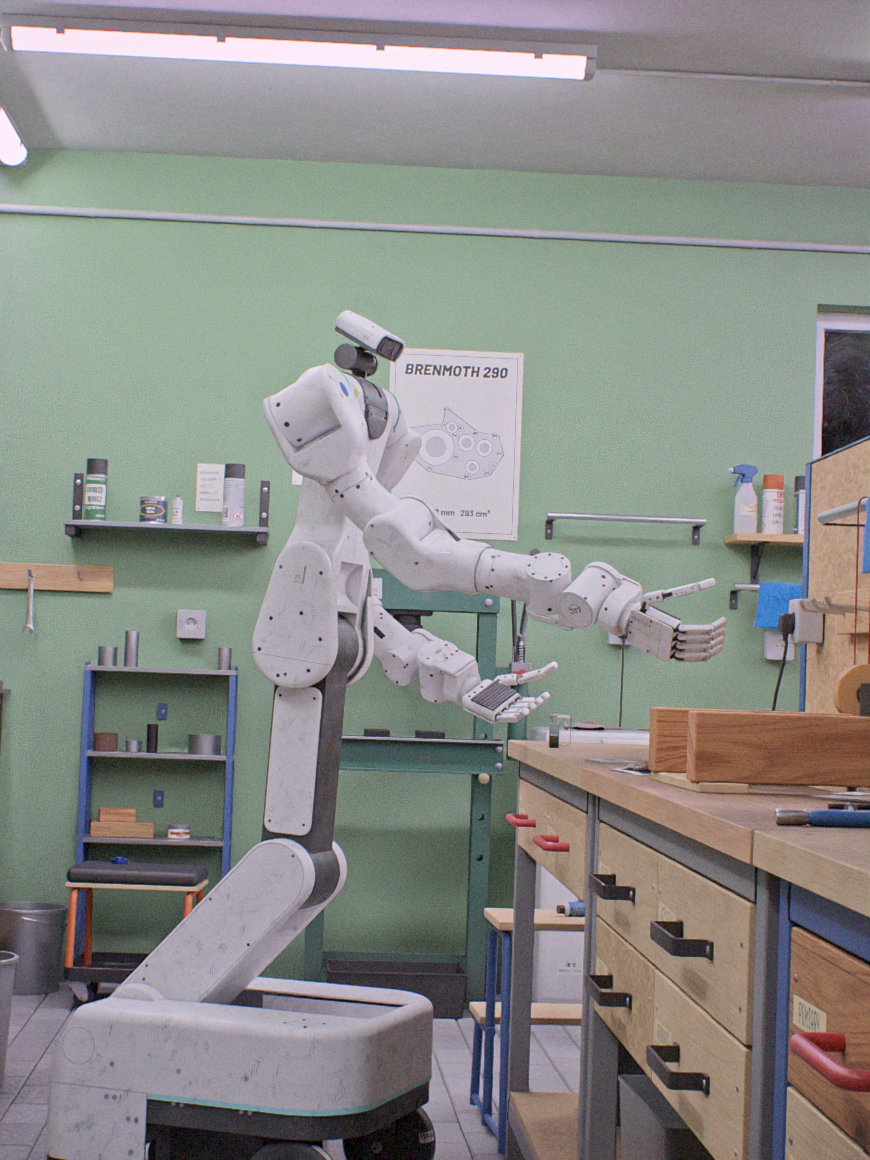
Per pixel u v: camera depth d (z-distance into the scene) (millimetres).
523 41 5193
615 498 6511
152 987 3756
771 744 2410
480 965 6095
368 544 3543
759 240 6550
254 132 6178
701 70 5395
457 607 6127
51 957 6114
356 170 6509
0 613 6387
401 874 6422
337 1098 3499
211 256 6472
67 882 5875
